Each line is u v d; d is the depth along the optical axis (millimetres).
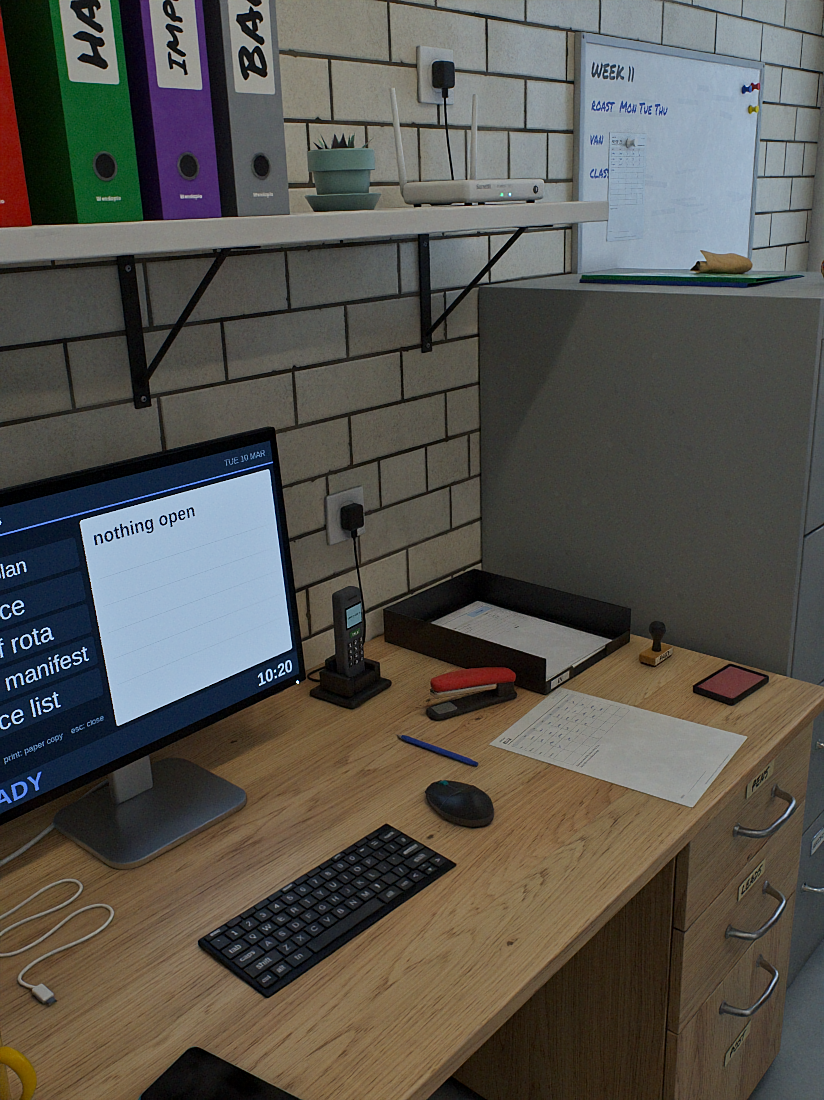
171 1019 978
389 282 1683
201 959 1055
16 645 1123
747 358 1554
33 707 1147
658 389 1666
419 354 1772
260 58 1058
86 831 1262
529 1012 1602
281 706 1580
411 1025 961
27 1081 836
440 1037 946
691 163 2326
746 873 1497
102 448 1340
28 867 1212
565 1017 1551
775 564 1612
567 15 1903
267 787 1362
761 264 2728
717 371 1591
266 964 1035
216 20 1021
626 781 1345
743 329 1546
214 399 1461
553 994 1555
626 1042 1479
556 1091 1609
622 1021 1474
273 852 1225
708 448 1635
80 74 917
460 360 1859
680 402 1647
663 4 2138
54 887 1175
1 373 1219
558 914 1102
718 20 2319
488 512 1975
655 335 1645
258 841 1247
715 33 2320
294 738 1484
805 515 1579
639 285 1752
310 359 1585
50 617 1149
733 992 1554
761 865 1535
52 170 945
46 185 957
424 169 1695
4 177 883
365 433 1708
